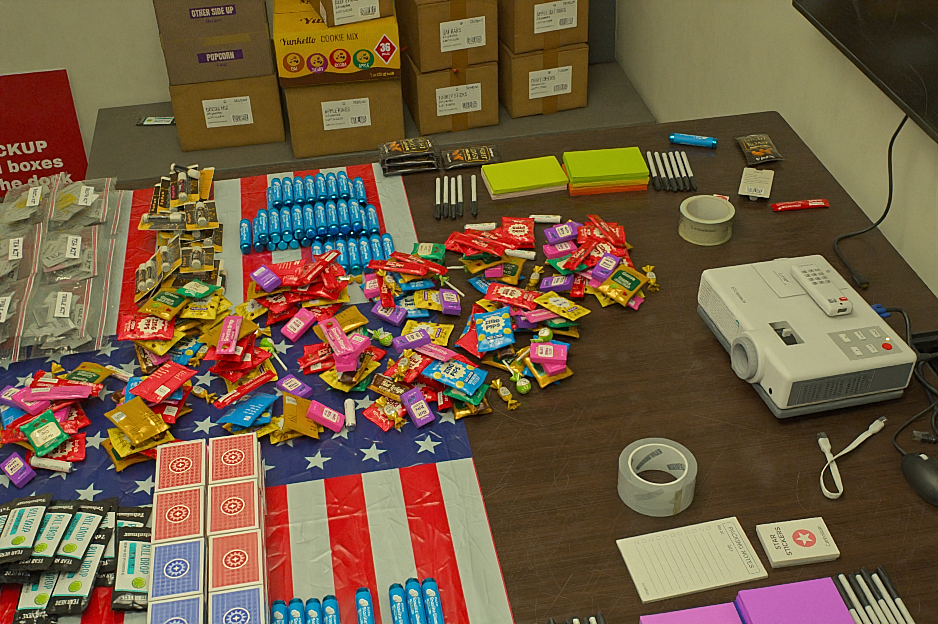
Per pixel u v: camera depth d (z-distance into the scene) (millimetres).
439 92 3365
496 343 1809
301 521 1582
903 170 2087
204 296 1877
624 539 1532
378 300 1965
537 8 3337
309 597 1476
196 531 1471
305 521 1582
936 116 1810
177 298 1872
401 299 1970
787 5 2486
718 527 1544
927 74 1820
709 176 2294
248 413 1699
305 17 3177
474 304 1947
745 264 1857
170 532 1471
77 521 1560
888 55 1933
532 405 1760
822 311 1755
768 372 1671
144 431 1645
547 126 3466
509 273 2002
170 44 3204
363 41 3140
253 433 1616
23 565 1481
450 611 1451
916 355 1719
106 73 3607
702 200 2141
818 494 1594
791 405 1656
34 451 1667
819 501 1583
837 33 2105
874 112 2166
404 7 3342
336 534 1561
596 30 3744
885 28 1932
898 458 1645
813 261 1865
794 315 1743
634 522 1563
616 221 2171
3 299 1906
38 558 1488
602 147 2403
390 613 1452
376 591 1480
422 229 2170
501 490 1618
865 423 1706
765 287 1802
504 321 1835
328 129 3314
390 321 1925
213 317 1870
